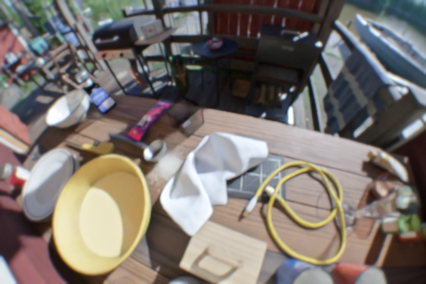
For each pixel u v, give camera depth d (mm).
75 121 477
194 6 1299
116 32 1130
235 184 347
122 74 2418
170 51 1846
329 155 370
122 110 530
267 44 1059
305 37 992
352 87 708
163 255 272
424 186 269
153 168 388
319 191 320
